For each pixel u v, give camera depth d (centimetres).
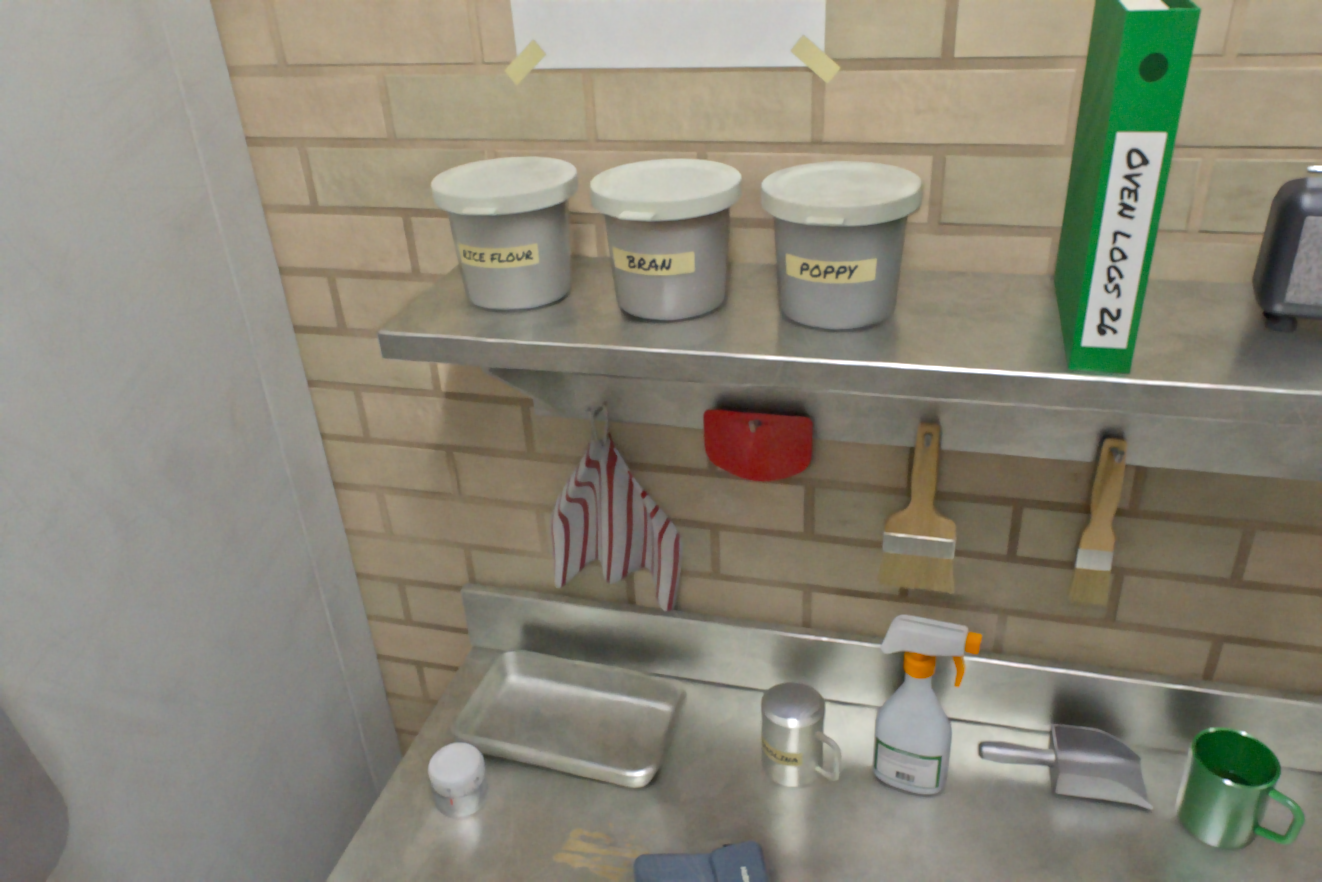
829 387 84.2
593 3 95.2
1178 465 102.1
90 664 97.0
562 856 109.3
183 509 107.4
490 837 112.0
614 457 117.8
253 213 114.2
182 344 105.2
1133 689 113.9
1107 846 106.6
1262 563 105.5
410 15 100.7
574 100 100.5
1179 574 108.7
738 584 125.3
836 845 108.6
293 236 117.3
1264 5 81.6
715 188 86.9
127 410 98.7
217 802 116.9
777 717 111.6
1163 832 107.7
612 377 114.7
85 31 90.2
